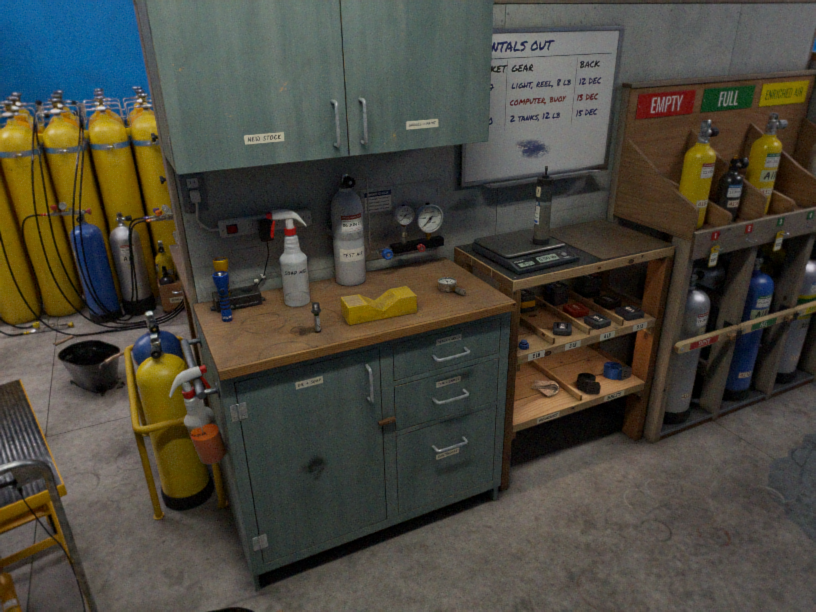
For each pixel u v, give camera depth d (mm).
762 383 3041
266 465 1870
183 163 1606
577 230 2579
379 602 2022
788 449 2705
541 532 2288
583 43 2333
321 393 1858
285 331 1859
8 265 3592
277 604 2022
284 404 1815
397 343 1915
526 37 2217
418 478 2180
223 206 1982
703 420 2874
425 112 1852
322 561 2181
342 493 2048
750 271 2586
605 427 2875
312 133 1725
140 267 4003
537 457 2684
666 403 2784
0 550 2253
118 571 2157
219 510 2422
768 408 2992
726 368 2785
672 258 2411
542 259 2201
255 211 2035
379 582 2095
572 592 2045
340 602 2025
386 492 2136
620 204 2643
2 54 4132
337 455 1977
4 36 4101
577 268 2205
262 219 2011
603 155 2585
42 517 2403
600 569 2129
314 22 1616
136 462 2700
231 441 1783
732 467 2602
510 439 2395
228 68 1567
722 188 2461
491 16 1828
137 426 2180
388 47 1727
